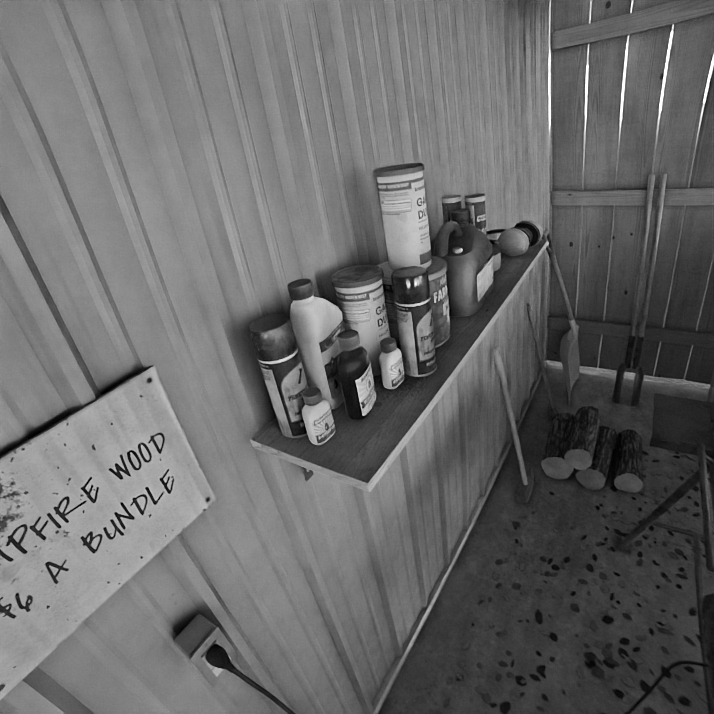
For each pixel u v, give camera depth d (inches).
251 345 28.27
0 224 15.08
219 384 26.44
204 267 23.43
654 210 91.48
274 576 33.47
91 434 18.99
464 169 54.61
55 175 16.86
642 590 63.85
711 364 99.72
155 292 21.83
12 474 16.32
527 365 105.57
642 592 63.58
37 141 16.11
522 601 66.28
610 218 97.55
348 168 34.15
